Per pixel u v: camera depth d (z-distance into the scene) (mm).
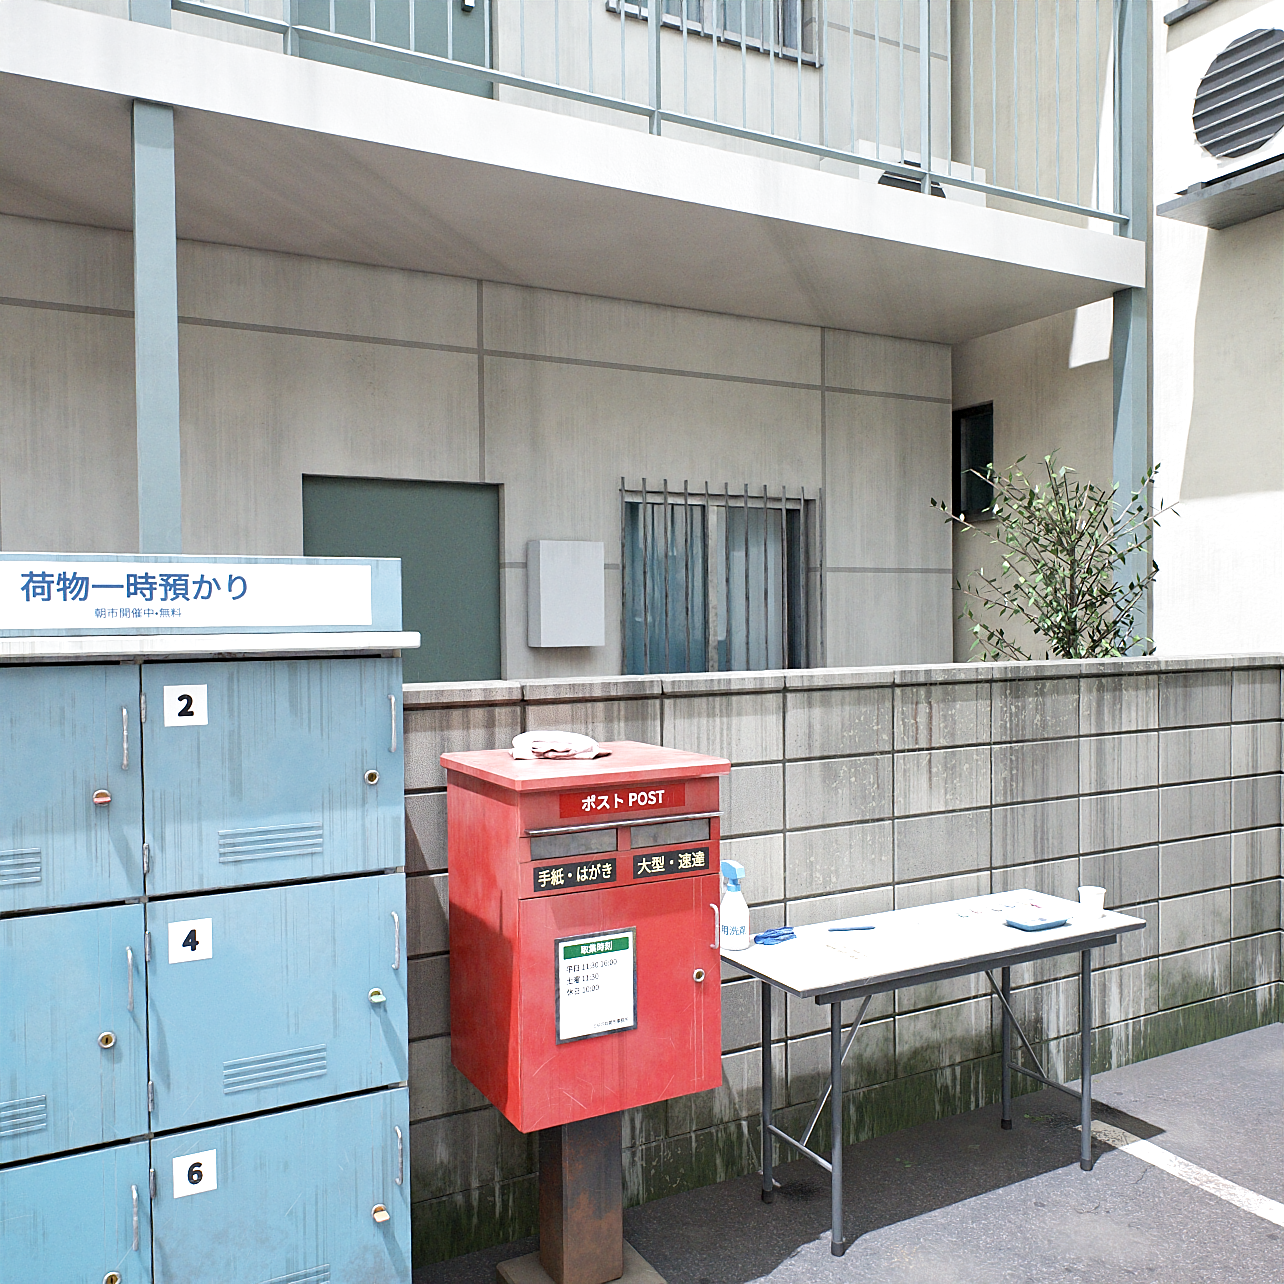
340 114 3418
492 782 2433
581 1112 2422
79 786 1941
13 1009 1900
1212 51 4575
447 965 2831
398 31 4782
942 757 3590
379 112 3473
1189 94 4667
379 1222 2199
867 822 3461
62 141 3443
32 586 1903
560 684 2952
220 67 3256
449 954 2837
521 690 2906
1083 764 3892
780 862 3303
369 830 2178
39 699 1911
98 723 1954
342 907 2156
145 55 3163
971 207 4615
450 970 2735
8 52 3007
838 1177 2837
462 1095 2855
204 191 3855
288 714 2103
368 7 4722
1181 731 4130
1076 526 4678
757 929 3269
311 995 2131
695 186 4003
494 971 2482
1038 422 5846
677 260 4652
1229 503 4940
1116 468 5190
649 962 2495
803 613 5671
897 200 4433
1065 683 3845
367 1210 2187
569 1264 2597
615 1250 2653
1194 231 5059
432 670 4894
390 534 4799
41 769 1914
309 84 3374
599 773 2397
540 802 2366
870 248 4525
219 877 2051
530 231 4286
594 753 2580
